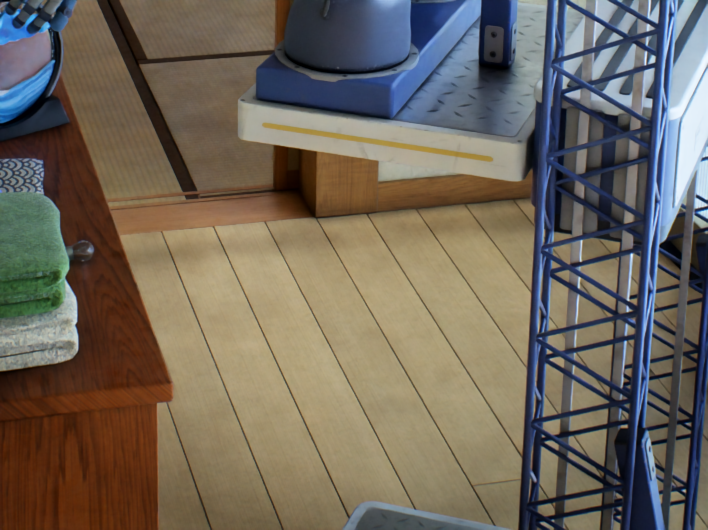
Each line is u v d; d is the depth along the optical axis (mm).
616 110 2096
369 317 3891
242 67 5148
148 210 4327
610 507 2230
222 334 3815
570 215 2147
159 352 2045
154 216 4300
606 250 4189
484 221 4310
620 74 2072
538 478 2249
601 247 4202
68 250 2224
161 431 3484
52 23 2401
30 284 1970
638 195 2115
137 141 4682
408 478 3360
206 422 3515
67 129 2589
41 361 2013
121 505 2033
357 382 3655
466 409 3574
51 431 1986
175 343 3779
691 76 2174
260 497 3298
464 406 3584
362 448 3445
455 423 3529
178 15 5512
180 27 5421
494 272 4083
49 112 2585
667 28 1988
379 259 4128
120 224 4259
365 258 4131
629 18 2347
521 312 3923
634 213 2056
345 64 2206
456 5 2440
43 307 1986
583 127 2107
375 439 3473
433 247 4186
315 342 3793
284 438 3471
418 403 3590
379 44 2209
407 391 3629
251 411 3553
